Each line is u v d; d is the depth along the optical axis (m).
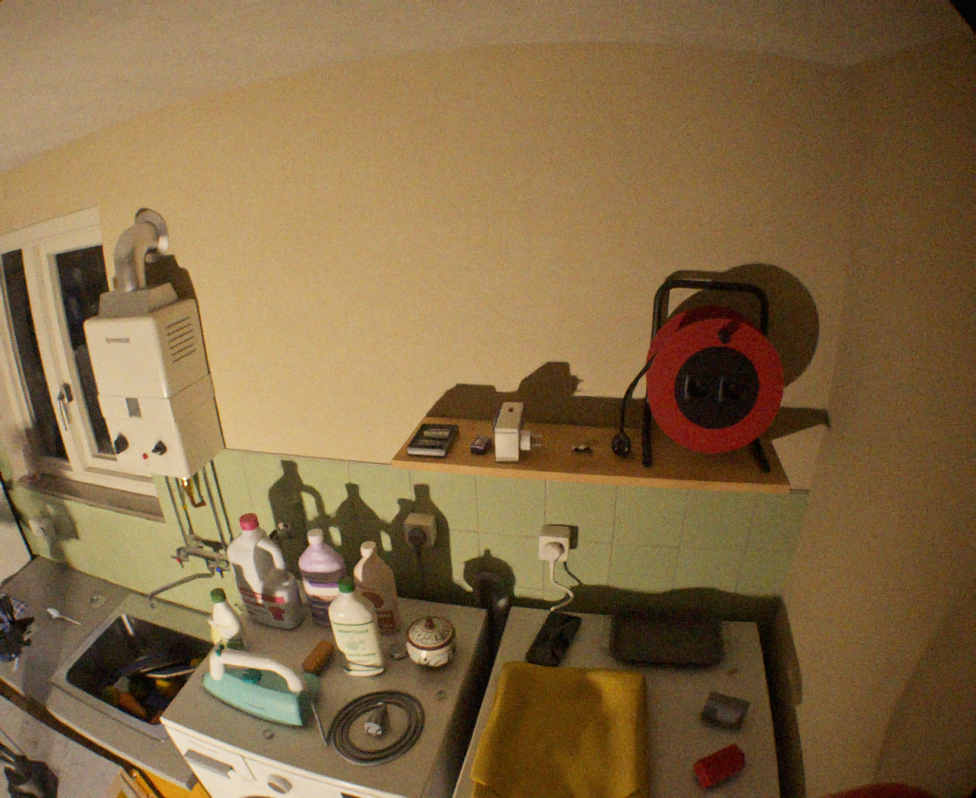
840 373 0.990
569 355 1.155
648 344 1.109
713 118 0.913
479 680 1.337
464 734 1.210
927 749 0.455
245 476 1.473
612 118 0.958
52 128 0.952
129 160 1.199
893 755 0.539
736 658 1.156
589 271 1.082
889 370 0.767
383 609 1.281
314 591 1.291
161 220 1.237
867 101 0.740
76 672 1.471
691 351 0.939
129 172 1.212
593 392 1.173
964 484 0.521
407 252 1.147
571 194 1.032
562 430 1.182
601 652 1.226
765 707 1.015
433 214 1.105
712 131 0.923
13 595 1.725
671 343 0.943
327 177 1.120
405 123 1.045
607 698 1.068
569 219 1.051
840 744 0.728
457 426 1.179
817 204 0.922
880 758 0.573
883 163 0.727
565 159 1.009
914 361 0.679
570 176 1.019
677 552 1.266
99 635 1.606
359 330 1.238
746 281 1.015
